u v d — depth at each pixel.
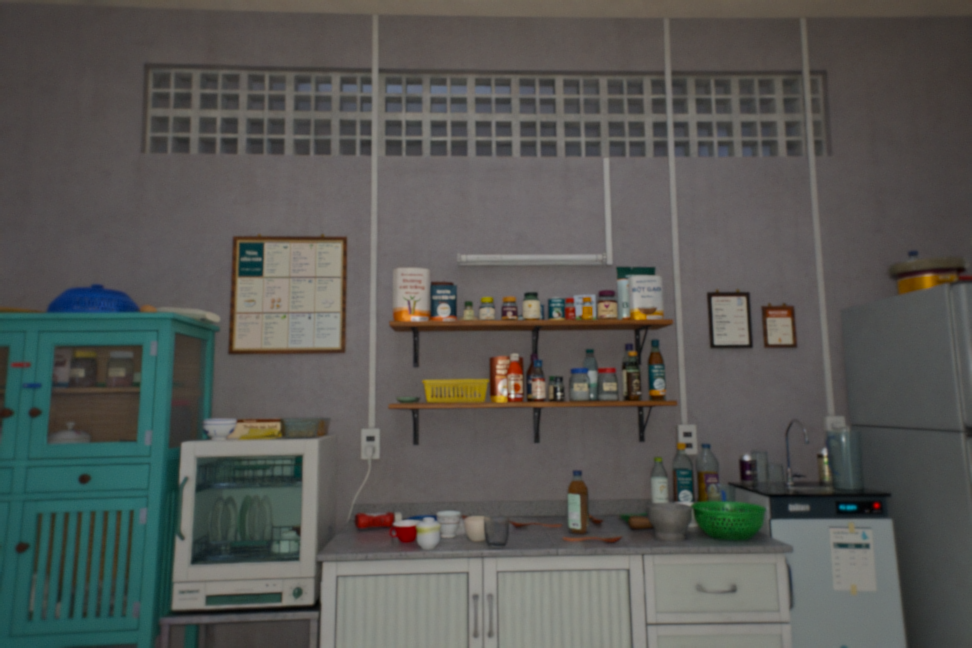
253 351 2.676
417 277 2.593
